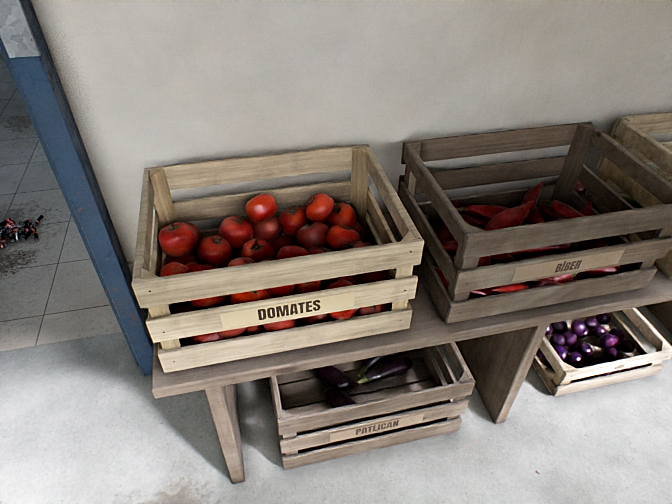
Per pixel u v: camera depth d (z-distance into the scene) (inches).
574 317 40.43
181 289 29.64
